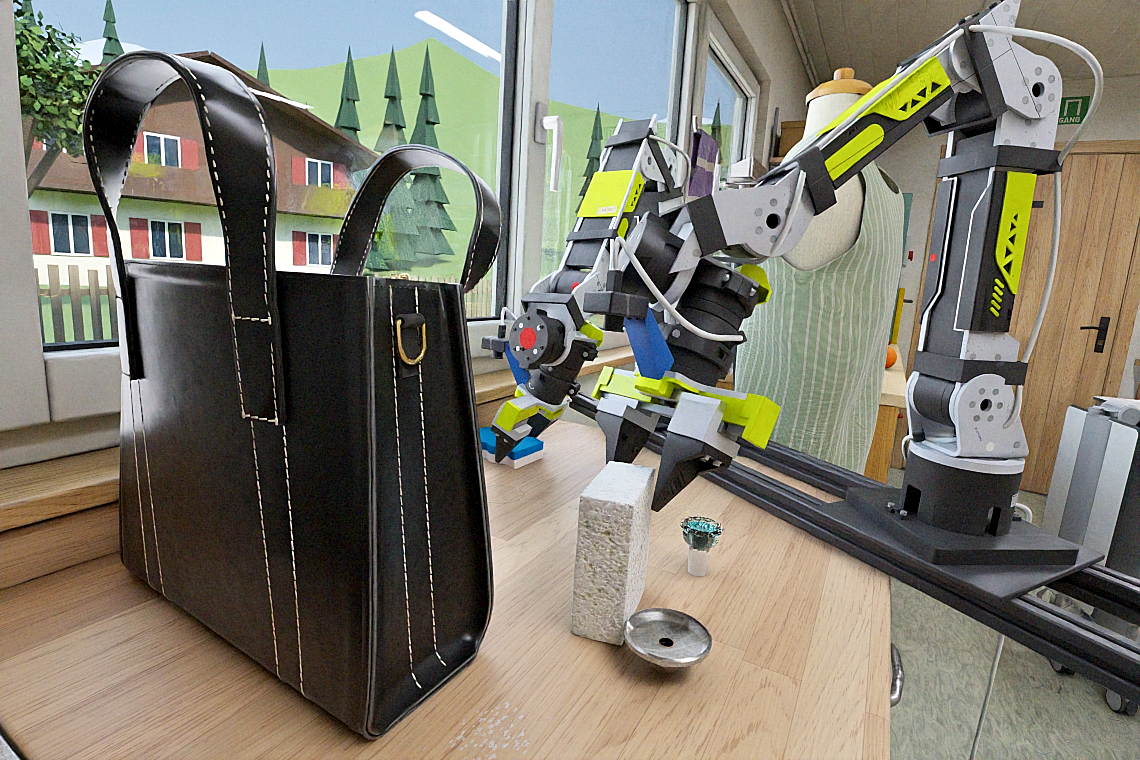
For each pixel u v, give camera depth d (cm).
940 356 51.0
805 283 83.5
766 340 90.4
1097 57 281.2
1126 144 301.4
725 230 43.4
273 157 27.0
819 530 59.5
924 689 166.5
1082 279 319.7
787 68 269.5
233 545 33.5
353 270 51.3
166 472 36.8
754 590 48.9
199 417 32.6
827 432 87.1
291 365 28.6
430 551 36.3
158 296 32.6
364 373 27.8
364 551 28.7
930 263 52.4
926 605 212.8
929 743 145.9
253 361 28.8
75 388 48.1
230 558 34.1
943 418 51.0
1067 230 320.2
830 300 82.7
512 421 68.9
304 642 31.5
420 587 35.5
